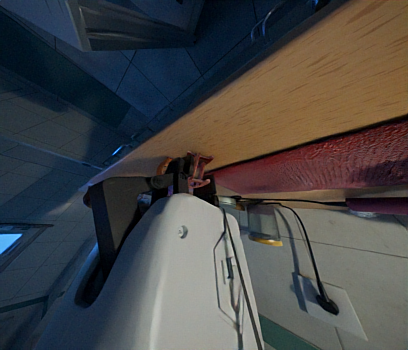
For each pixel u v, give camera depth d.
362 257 0.255
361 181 0.134
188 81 0.649
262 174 0.152
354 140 0.082
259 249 0.368
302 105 0.070
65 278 1.021
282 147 0.107
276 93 0.065
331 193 0.205
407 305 0.201
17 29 0.533
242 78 0.061
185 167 0.099
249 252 0.378
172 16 0.375
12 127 0.705
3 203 0.952
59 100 0.891
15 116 0.725
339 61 0.050
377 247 0.252
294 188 0.183
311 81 0.058
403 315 0.198
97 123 1.080
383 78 0.054
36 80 0.756
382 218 0.272
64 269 1.098
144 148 0.142
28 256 0.974
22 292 0.913
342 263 0.265
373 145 0.082
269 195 0.272
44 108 0.835
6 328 0.836
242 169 0.147
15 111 0.730
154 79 0.662
